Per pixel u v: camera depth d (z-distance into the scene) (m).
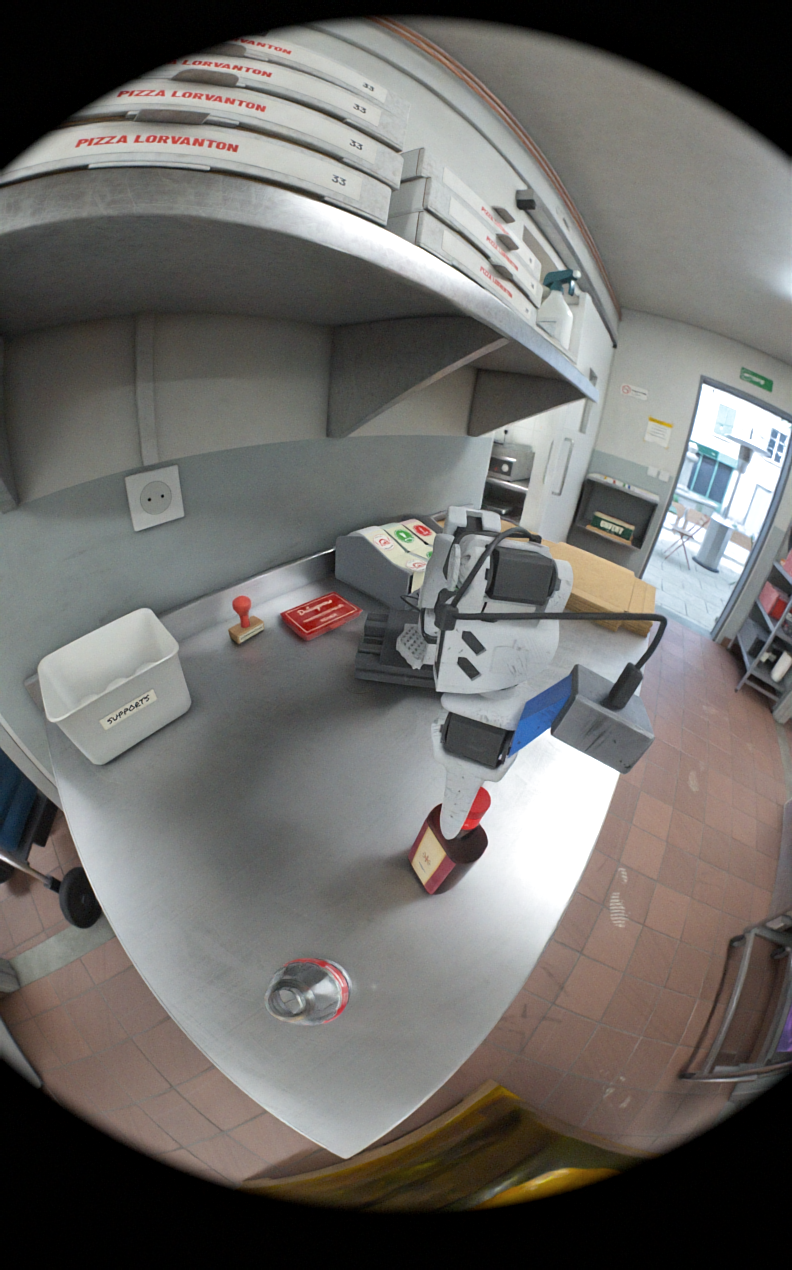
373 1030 0.157
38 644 0.335
